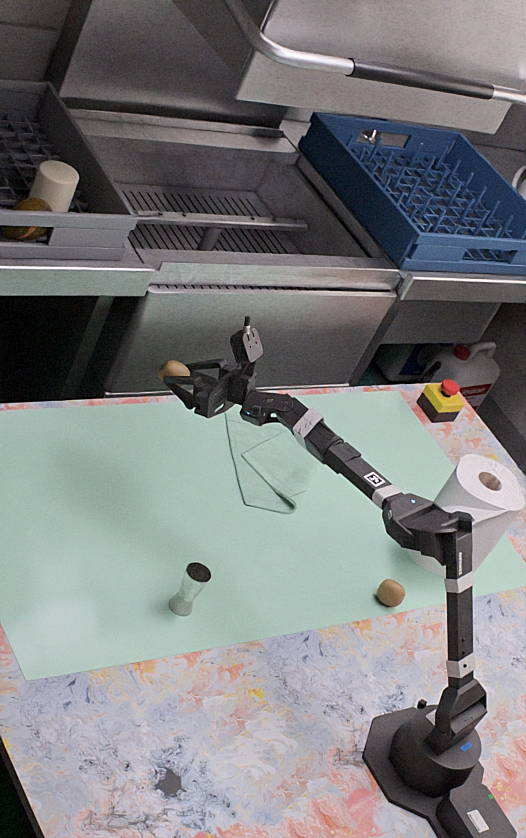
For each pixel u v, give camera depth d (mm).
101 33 2605
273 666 1980
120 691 1822
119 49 2658
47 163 2288
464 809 1832
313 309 2634
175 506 2170
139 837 1643
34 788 1636
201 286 2710
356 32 2117
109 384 2513
